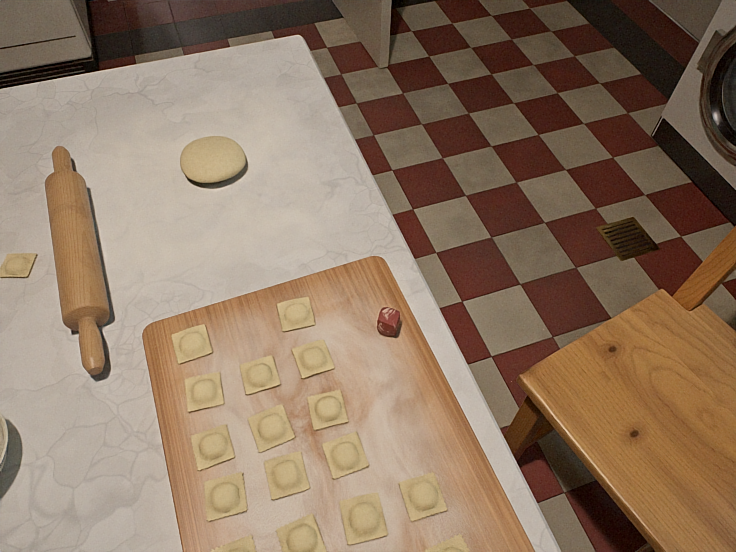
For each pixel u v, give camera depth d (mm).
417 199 2033
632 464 1029
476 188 2067
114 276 825
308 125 1018
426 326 783
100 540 624
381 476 646
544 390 1107
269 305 776
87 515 639
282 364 725
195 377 709
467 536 611
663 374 1136
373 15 2338
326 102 1055
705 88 1863
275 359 729
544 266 1869
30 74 2308
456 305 1778
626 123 2280
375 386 709
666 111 2096
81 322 739
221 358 729
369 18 2389
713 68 1820
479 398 723
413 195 2044
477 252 1899
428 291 816
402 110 2312
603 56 2537
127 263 838
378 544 606
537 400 1103
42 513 639
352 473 648
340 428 678
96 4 2731
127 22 2658
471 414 711
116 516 638
